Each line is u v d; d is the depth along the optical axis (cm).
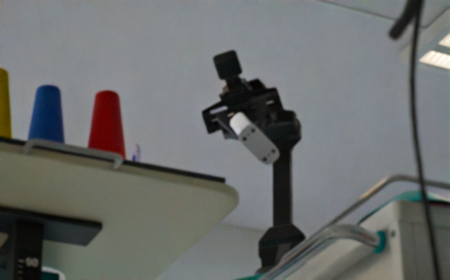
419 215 168.9
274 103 228.6
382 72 453.8
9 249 194.9
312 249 173.2
